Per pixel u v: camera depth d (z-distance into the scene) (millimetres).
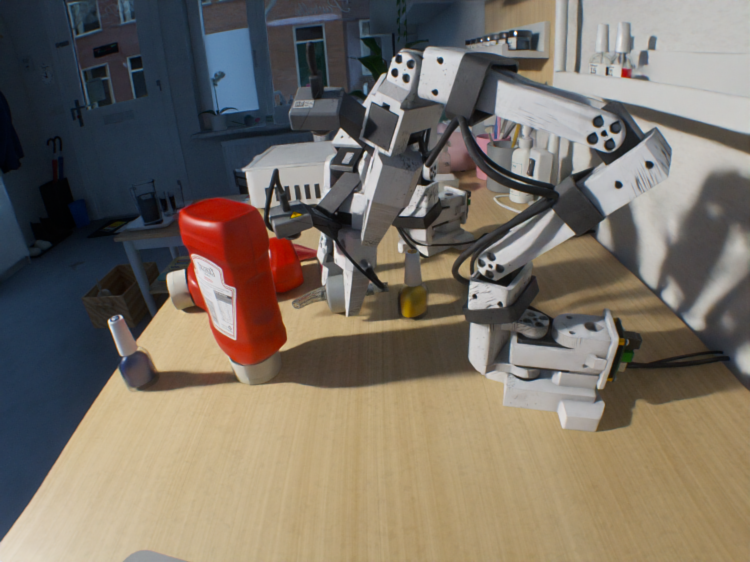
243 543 232
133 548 221
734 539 199
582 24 578
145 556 215
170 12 2634
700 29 335
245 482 276
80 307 1997
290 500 263
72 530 227
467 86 232
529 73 812
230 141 3065
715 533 204
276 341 344
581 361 295
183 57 2813
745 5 280
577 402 306
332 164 398
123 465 283
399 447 301
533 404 321
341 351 408
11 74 2619
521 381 324
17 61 2666
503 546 224
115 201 3360
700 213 383
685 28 356
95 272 2387
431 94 252
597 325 300
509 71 254
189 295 472
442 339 416
